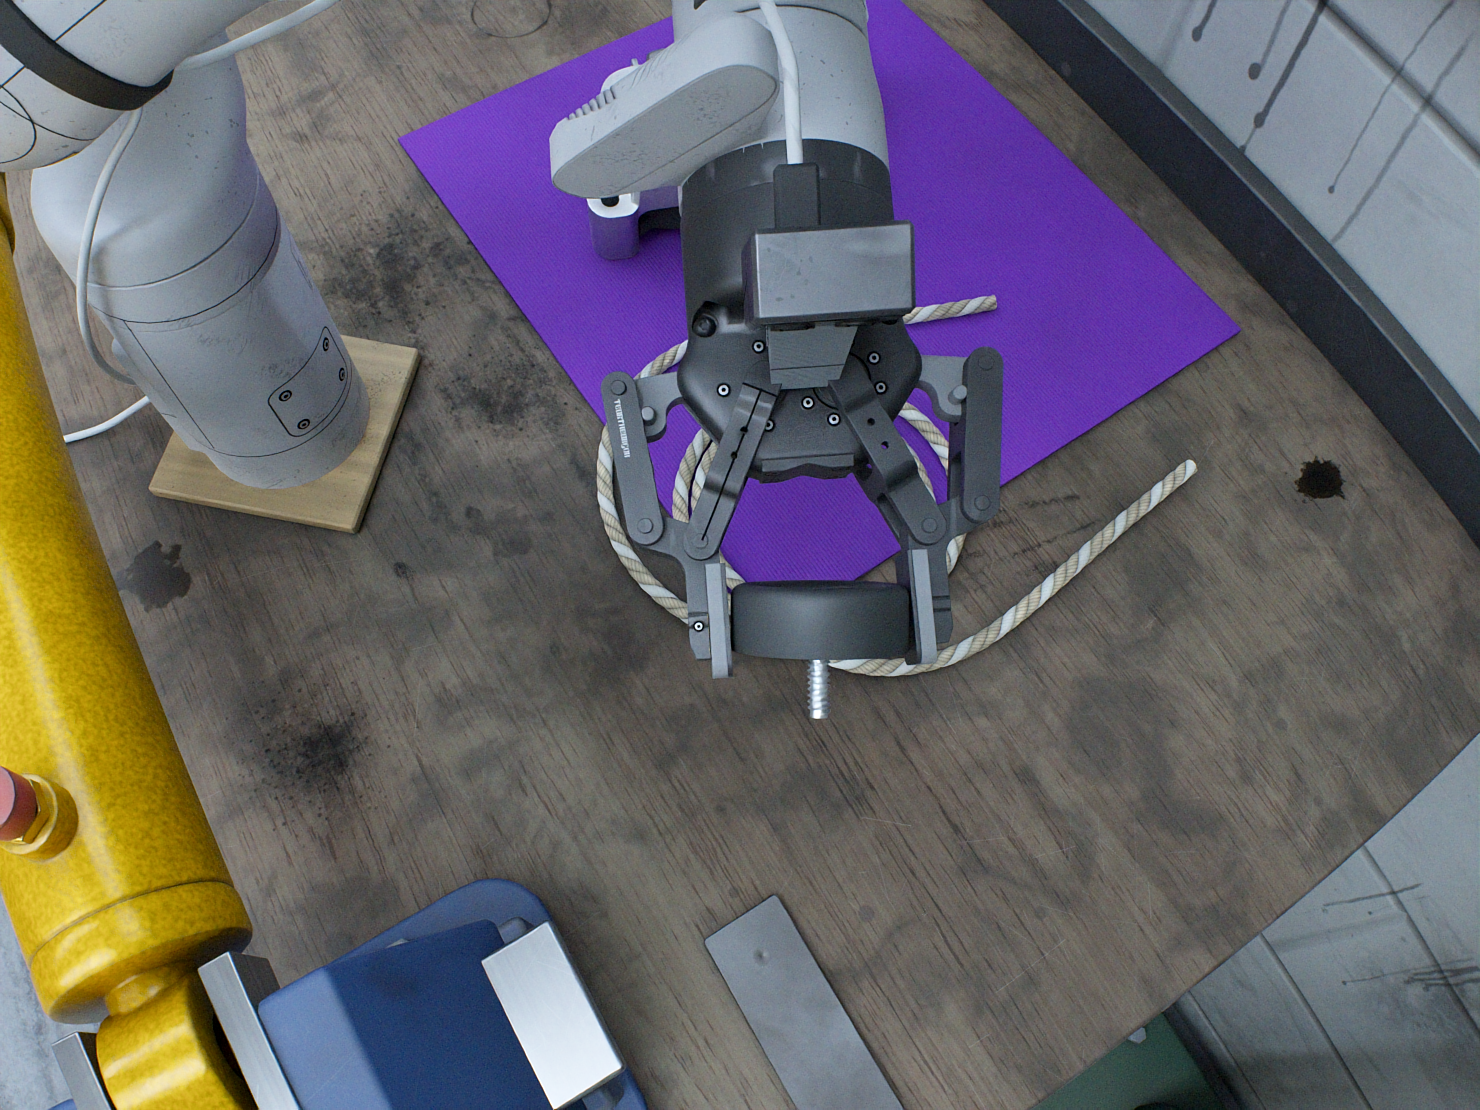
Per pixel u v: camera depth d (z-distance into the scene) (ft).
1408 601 1.853
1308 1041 3.405
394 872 1.619
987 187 2.193
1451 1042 2.644
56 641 1.137
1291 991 3.387
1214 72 2.031
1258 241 2.074
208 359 1.491
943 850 1.656
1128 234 2.155
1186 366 2.032
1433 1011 2.676
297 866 1.618
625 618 1.797
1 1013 4.117
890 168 2.206
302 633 1.770
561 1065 1.211
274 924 1.583
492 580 1.818
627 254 2.080
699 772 1.694
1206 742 1.739
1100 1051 1.543
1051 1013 1.564
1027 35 2.370
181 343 1.446
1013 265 2.113
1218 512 1.914
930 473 1.916
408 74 2.293
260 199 1.407
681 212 1.215
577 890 1.616
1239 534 1.897
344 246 2.098
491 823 1.653
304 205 2.137
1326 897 2.987
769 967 1.561
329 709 1.719
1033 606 1.796
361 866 1.621
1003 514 1.899
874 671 1.742
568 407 1.964
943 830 1.669
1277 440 1.980
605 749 1.705
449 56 2.318
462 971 1.216
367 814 1.653
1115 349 2.037
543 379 1.987
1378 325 1.902
